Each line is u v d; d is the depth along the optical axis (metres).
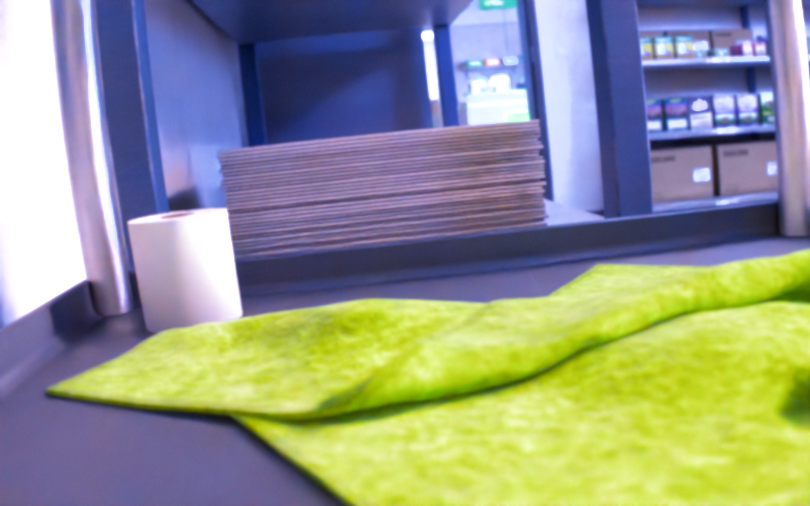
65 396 0.246
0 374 0.260
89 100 0.363
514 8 11.590
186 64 1.035
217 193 1.197
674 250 0.407
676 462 0.154
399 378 0.201
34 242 0.452
